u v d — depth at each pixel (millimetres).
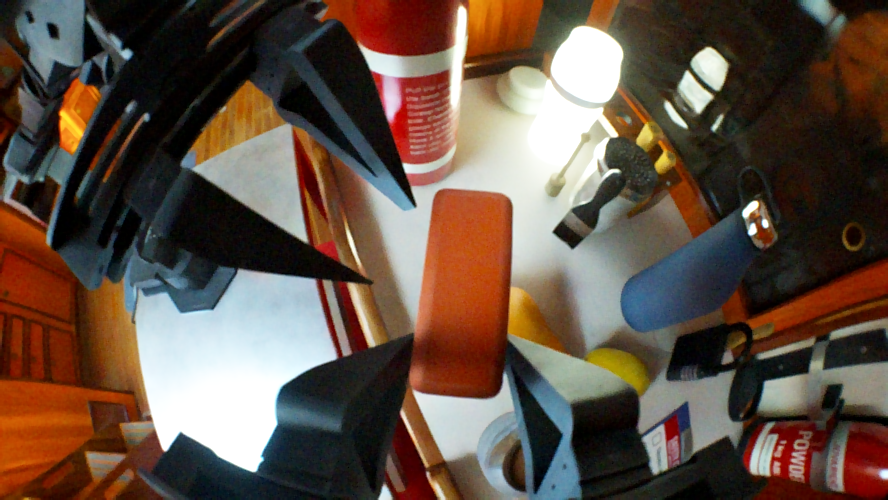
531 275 334
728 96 283
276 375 423
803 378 146
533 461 83
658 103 403
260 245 82
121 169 54
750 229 139
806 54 138
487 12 350
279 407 65
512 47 427
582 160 390
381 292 325
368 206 359
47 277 712
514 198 366
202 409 386
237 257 76
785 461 103
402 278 330
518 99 378
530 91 367
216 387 405
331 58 86
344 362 93
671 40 425
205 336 436
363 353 104
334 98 92
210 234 69
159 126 61
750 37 250
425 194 365
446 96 243
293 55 81
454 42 196
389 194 129
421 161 315
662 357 298
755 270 301
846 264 104
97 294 1126
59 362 636
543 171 381
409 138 280
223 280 464
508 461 206
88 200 51
